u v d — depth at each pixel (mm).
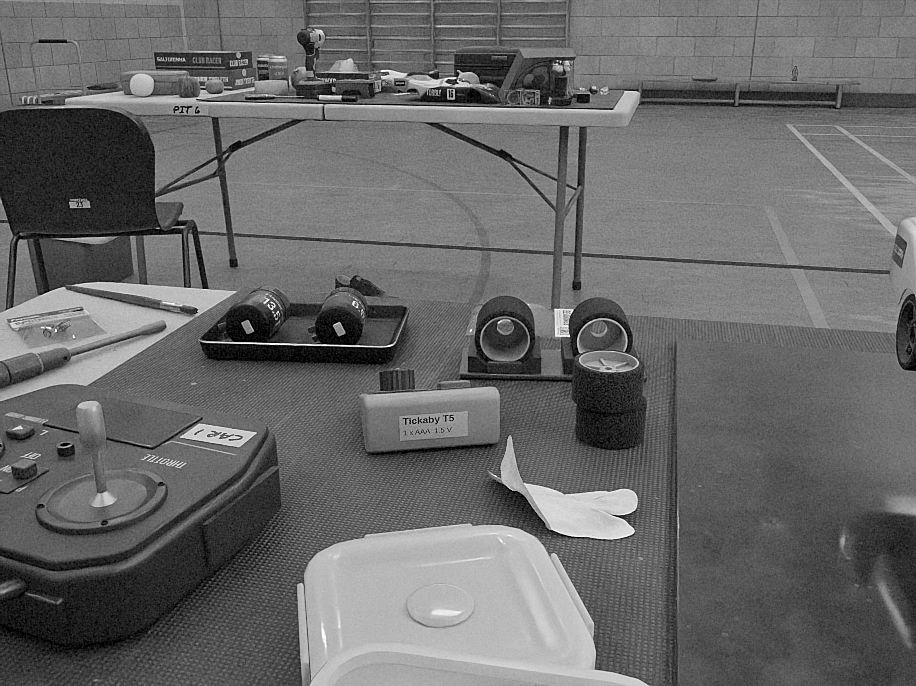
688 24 10523
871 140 7548
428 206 4925
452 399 511
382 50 11369
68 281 3316
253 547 428
